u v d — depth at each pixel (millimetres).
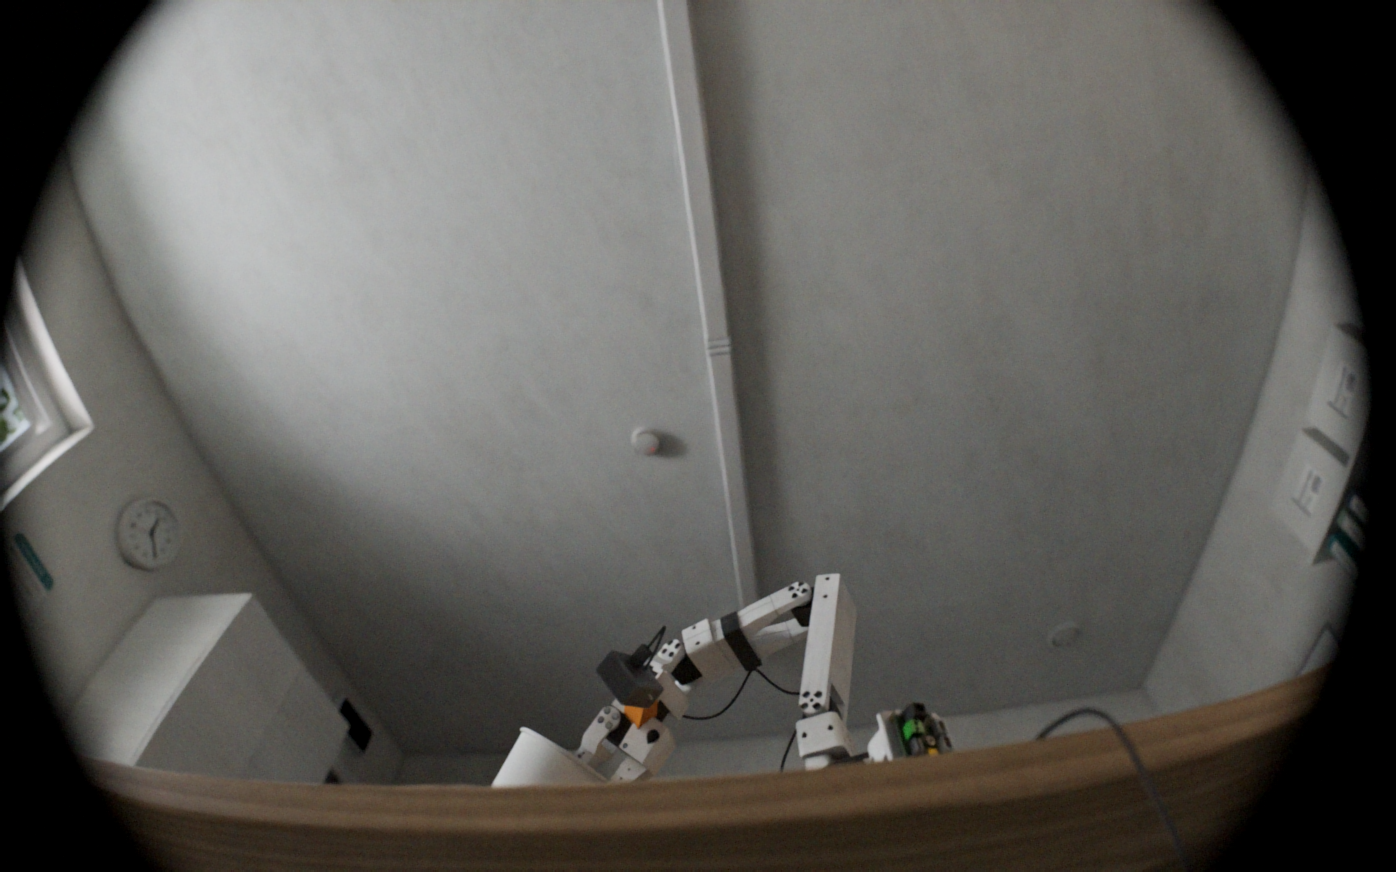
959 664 2834
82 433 1719
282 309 1913
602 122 1629
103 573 1717
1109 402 2074
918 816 229
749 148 1663
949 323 1929
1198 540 2428
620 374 2035
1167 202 1699
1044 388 2049
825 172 1694
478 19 1487
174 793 267
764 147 1661
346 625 2726
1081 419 2113
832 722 434
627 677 476
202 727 1579
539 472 2252
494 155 1673
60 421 1715
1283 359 1907
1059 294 1869
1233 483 2246
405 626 2717
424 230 1784
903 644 2751
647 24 1499
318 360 2012
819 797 239
